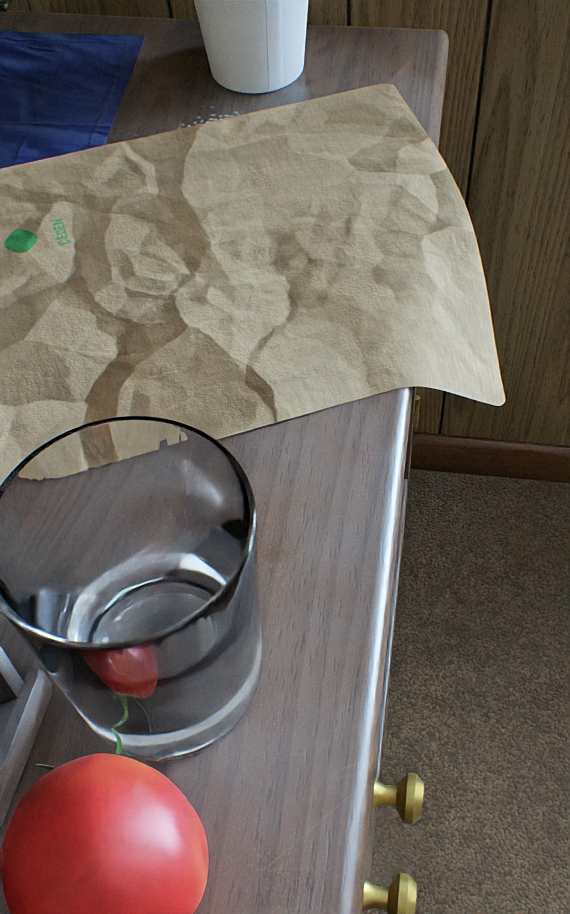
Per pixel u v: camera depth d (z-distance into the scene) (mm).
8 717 341
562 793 1312
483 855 1266
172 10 1066
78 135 584
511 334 1380
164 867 274
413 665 1429
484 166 1166
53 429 446
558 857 1263
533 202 1197
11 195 550
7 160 572
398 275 499
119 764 291
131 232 528
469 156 1158
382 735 789
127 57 634
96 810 273
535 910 1225
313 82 611
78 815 273
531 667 1423
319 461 431
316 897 322
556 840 1275
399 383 456
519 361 1421
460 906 1230
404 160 557
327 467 429
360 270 503
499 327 1372
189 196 545
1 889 328
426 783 1324
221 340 477
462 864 1260
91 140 581
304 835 334
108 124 590
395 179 547
